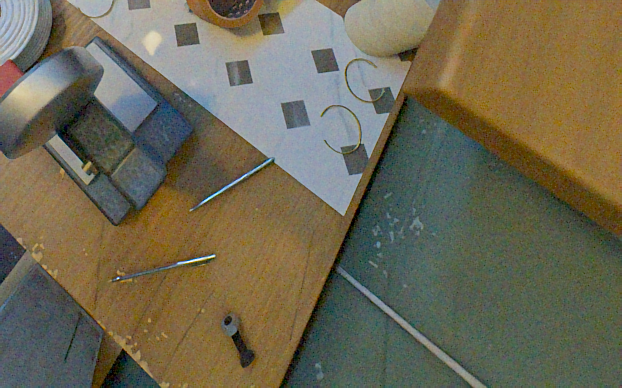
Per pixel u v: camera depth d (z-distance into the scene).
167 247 0.356
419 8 0.338
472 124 0.109
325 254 0.360
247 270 0.351
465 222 0.287
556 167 0.100
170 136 0.372
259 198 0.377
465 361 0.228
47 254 0.349
